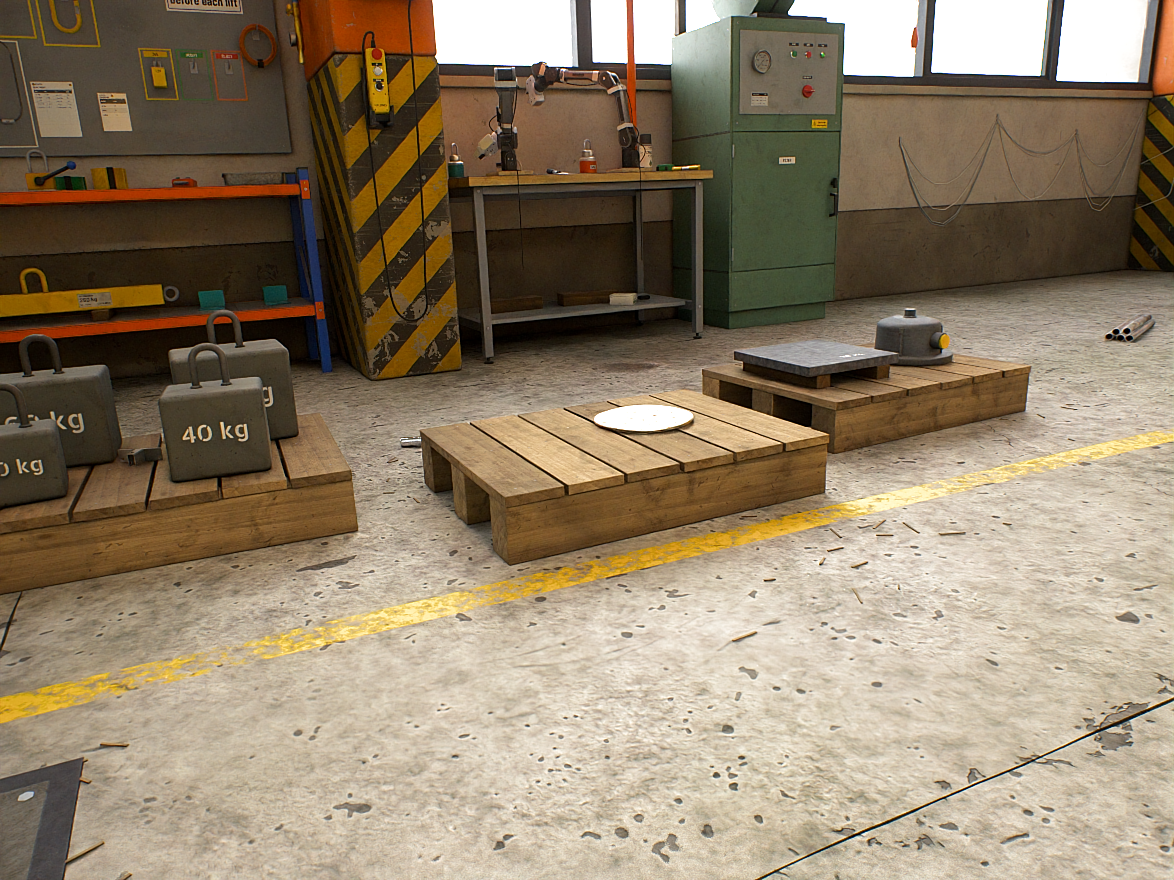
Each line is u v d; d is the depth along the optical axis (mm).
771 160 4241
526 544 1632
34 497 1658
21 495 1647
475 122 4160
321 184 3819
